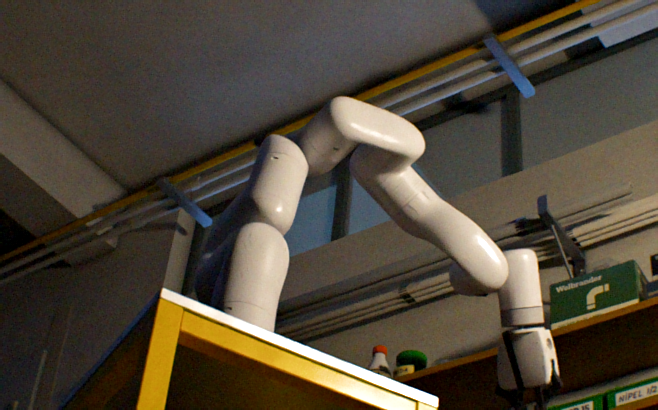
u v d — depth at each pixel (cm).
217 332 127.4
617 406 203.2
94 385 137.1
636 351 224.0
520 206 281.2
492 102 327.6
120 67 354.0
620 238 255.0
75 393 144.6
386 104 314.5
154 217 361.1
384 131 181.9
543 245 256.4
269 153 175.7
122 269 373.6
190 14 335.0
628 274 225.8
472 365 232.0
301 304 281.6
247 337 129.4
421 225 188.1
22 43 348.6
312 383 131.1
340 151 181.5
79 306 376.1
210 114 367.3
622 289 224.4
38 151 366.6
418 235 188.6
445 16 327.8
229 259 159.2
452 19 328.5
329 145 180.5
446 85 329.4
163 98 363.3
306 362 132.1
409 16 329.1
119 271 374.0
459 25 330.0
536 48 315.1
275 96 358.8
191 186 347.8
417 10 327.0
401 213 189.5
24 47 349.9
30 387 361.1
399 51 340.0
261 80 353.9
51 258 384.5
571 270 258.3
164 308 125.0
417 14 328.2
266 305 155.9
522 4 321.5
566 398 237.0
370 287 274.0
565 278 258.0
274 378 131.0
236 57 347.2
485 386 238.0
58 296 388.5
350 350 286.1
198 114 367.8
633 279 224.3
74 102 367.7
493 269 184.6
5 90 361.7
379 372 258.9
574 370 230.9
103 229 382.3
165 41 344.1
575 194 272.2
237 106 363.6
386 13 328.9
